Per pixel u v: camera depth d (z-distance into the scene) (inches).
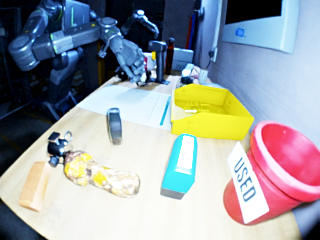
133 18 36.24
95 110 14.36
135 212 5.43
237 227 4.12
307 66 5.43
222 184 7.06
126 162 8.68
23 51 9.65
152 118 14.10
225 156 9.45
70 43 13.75
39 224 3.23
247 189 3.98
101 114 13.85
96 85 89.50
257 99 12.12
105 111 14.42
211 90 16.99
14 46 9.05
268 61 10.40
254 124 12.01
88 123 12.15
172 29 67.75
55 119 31.35
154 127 12.75
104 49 18.25
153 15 166.88
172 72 32.67
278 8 6.41
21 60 10.13
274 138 5.57
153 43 21.73
